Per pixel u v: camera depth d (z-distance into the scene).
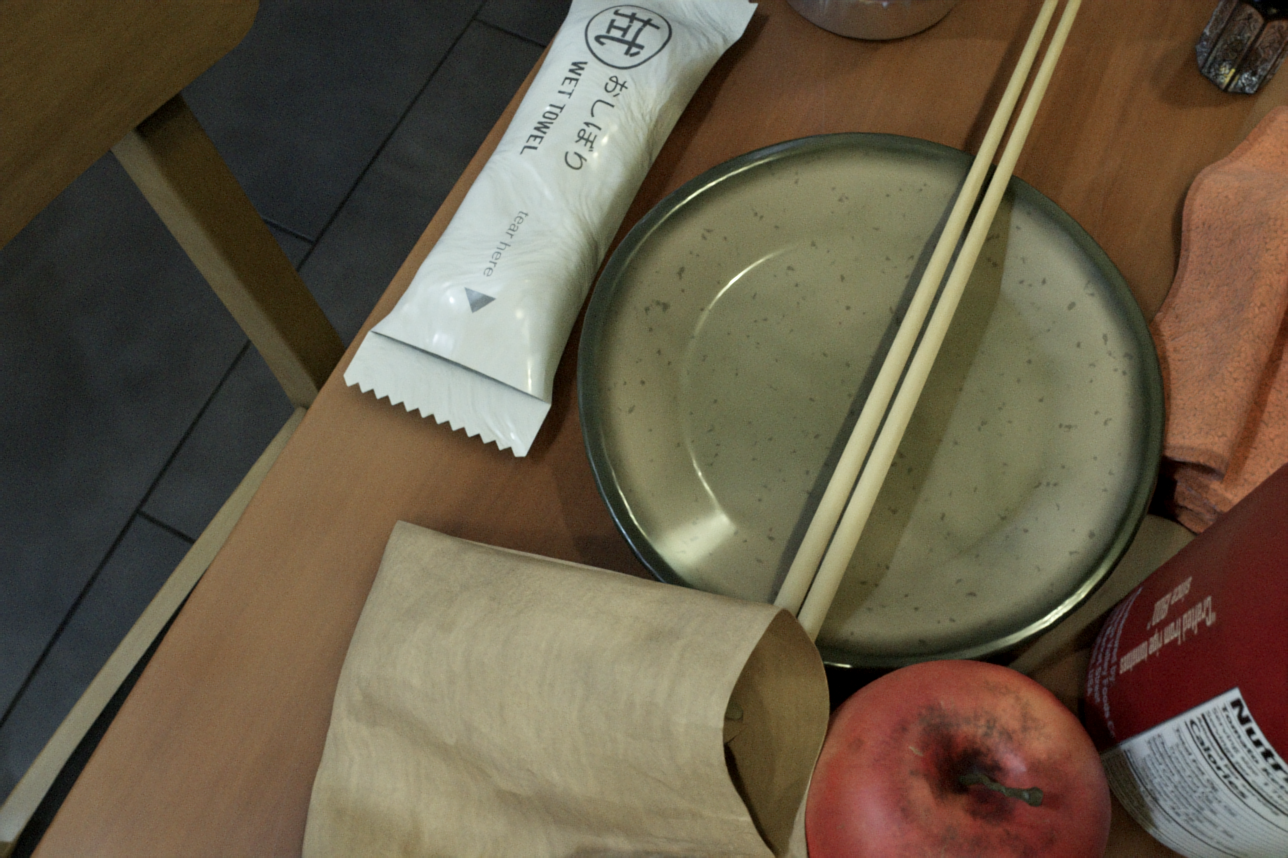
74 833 0.315
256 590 0.339
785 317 0.356
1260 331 0.332
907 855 0.260
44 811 0.602
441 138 1.270
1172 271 0.372
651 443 0.338
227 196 0.554
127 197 1.250
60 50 0.426
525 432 0.348
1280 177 0.358
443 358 0.359
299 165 1.261
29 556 1.114
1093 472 0.333
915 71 0.399
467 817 0.311
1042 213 0.356
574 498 0.347
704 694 0.255
